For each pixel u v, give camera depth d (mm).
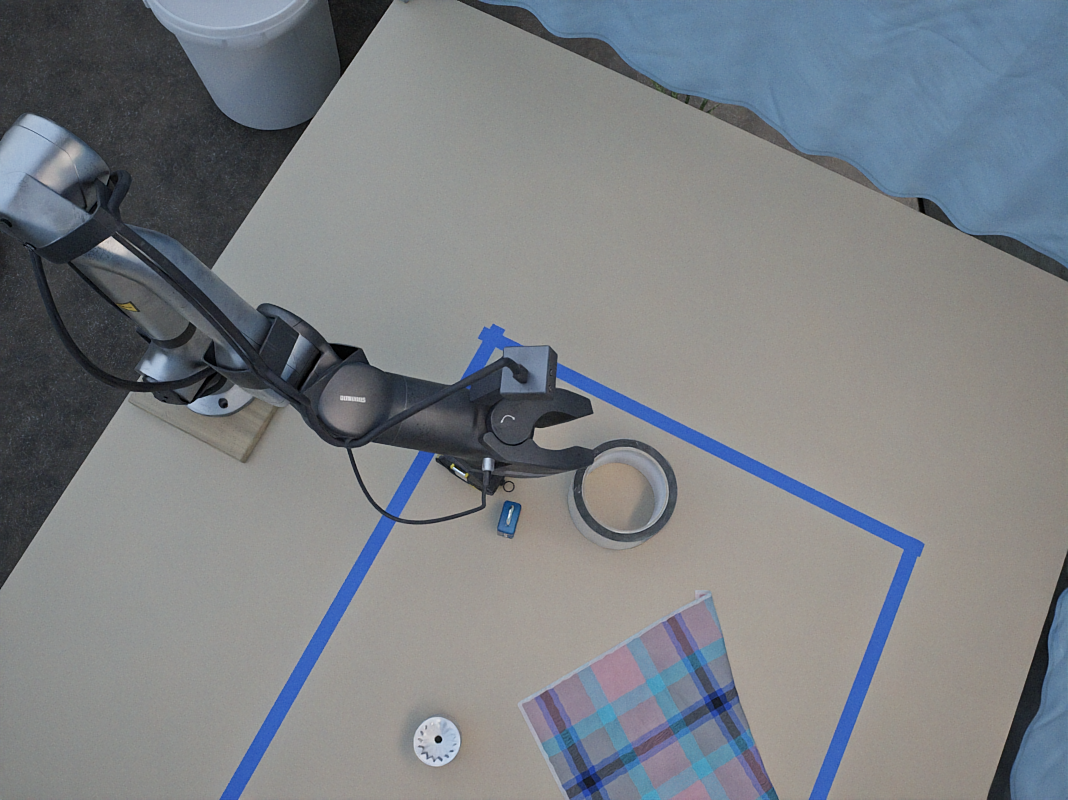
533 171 1150
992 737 978
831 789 956
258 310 736
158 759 934
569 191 1144
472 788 940
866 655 997
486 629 987
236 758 938
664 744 960
